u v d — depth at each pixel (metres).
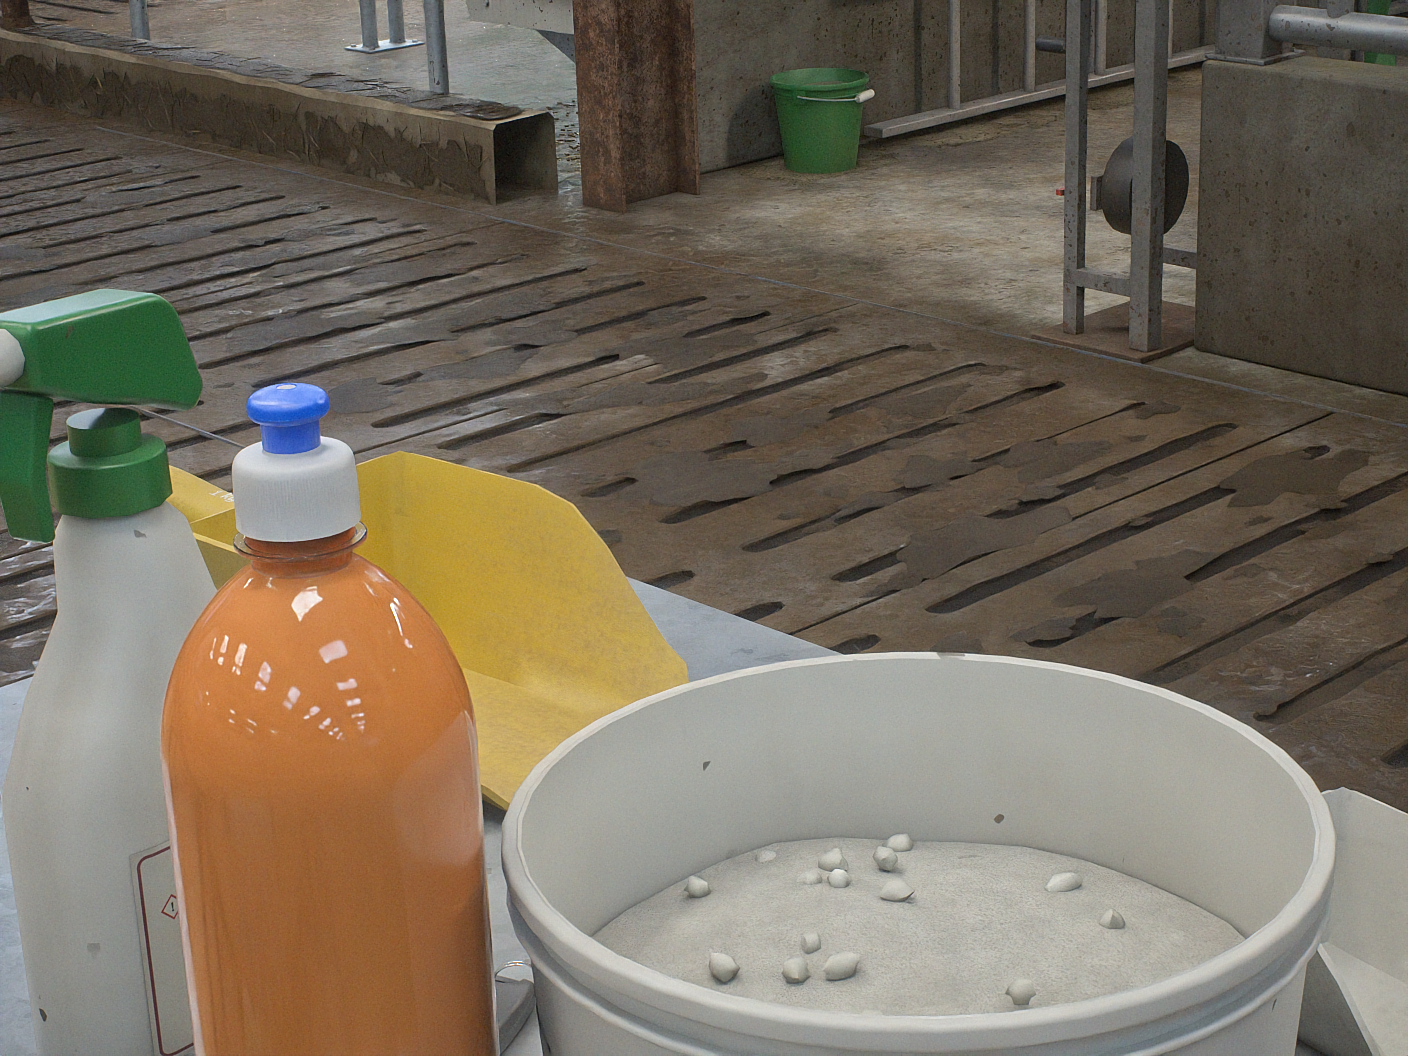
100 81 6.757
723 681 0.767
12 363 0.740
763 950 0.709
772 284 4.957
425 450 4.077
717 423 4.154
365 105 5.930
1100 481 3.821
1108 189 4.425
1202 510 3.694
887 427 4.104
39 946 0.808
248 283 5.114
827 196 5.642
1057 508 3.719
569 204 5.658
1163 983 0.594
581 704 1.115
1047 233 5.260
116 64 6.675
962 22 6.374
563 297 4.922
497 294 4.960
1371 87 4.048
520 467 4.001
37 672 0.806
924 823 0.792
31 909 0.805
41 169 6.212
